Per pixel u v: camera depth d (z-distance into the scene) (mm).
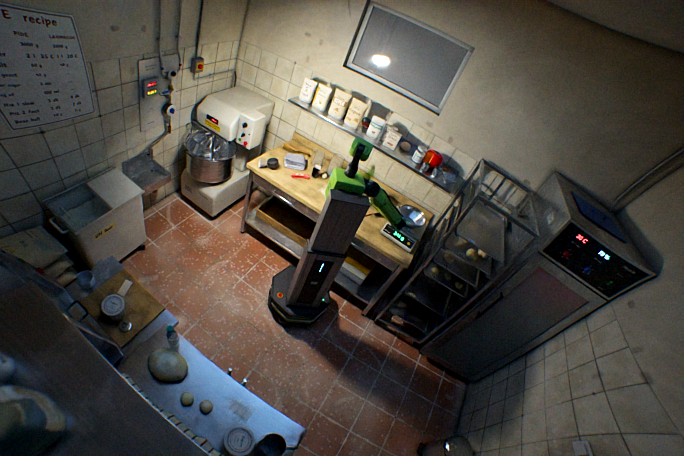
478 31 1808
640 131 1622
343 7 2133
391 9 2047
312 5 2224
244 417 1218
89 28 1482
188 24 2058
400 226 2047
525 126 1985
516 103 1938
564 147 1907
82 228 1706
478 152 2266
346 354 2534
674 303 1240
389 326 2878
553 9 1536
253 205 3437
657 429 1061
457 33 1882
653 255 1458
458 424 2286
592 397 1324
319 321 2688
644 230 1601
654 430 1066
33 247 1608
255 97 2767
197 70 2386
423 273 2276
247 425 1196
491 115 2073
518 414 1721
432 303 2488
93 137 1884
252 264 2884
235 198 3198
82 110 1698
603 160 1804
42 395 450
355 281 2844
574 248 1529
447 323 2463
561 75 1692
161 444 495
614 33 1468
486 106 2058
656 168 1658
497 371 2311
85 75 1596
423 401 2395
